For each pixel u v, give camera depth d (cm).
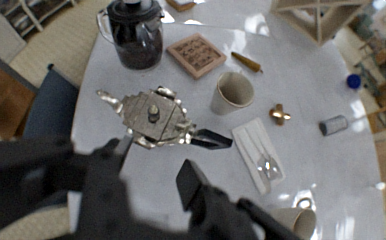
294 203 36.1
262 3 73.7
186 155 36.5
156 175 33.7
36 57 112.3
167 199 32.1
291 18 71.4
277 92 48.8
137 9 26.1
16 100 72.4
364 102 192.9
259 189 35.7
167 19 52.2
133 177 32.5
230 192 35.0
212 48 48.1
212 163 36.9
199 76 43.2
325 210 36.5
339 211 37.0
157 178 33.4
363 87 57.3
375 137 118.6
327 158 43.7
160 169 34.3
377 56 172.3
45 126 33.8
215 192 6.8
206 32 52.9
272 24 65.7
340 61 72.5
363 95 200.7
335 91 58.5
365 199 40.7
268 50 56.3
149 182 32.8
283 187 37.4
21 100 73.4
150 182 32.8
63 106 41.2
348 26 368.5
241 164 37.9
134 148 34.9
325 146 45.3
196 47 46.4
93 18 141.6
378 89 195.0
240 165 37.8
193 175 8.7
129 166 33.2
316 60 63.5
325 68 63.3
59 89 38.4
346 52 247.3
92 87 38.1
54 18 134.5
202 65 44.2
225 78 34.6
